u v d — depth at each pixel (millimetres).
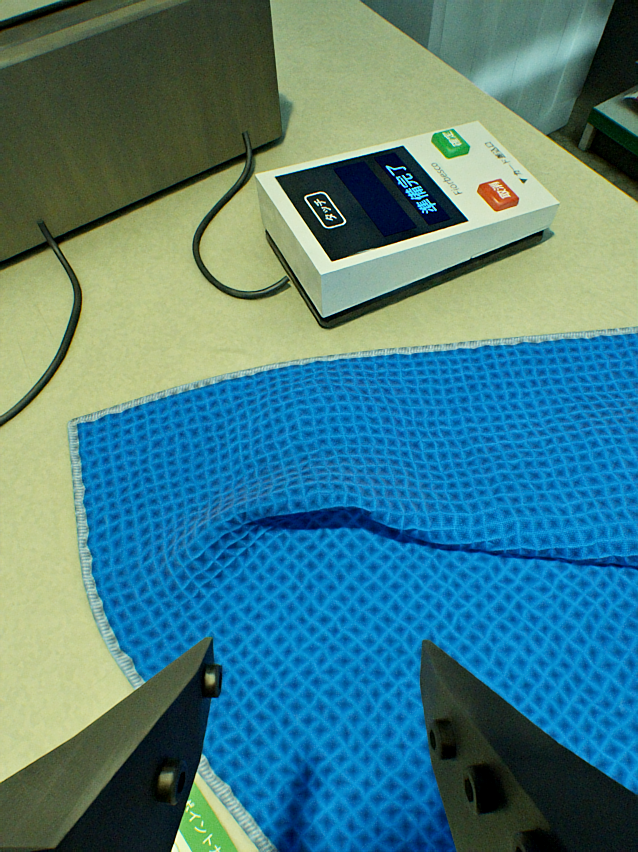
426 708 112
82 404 314
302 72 451
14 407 310
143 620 257
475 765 83
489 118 419
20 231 348
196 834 222
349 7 493
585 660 245
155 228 376
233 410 305
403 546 270
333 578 264
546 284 345
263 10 334
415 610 256
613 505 262
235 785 227
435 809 222
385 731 235
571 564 264
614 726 233
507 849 77
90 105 318
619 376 310
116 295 350
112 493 287
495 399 306
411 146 352
